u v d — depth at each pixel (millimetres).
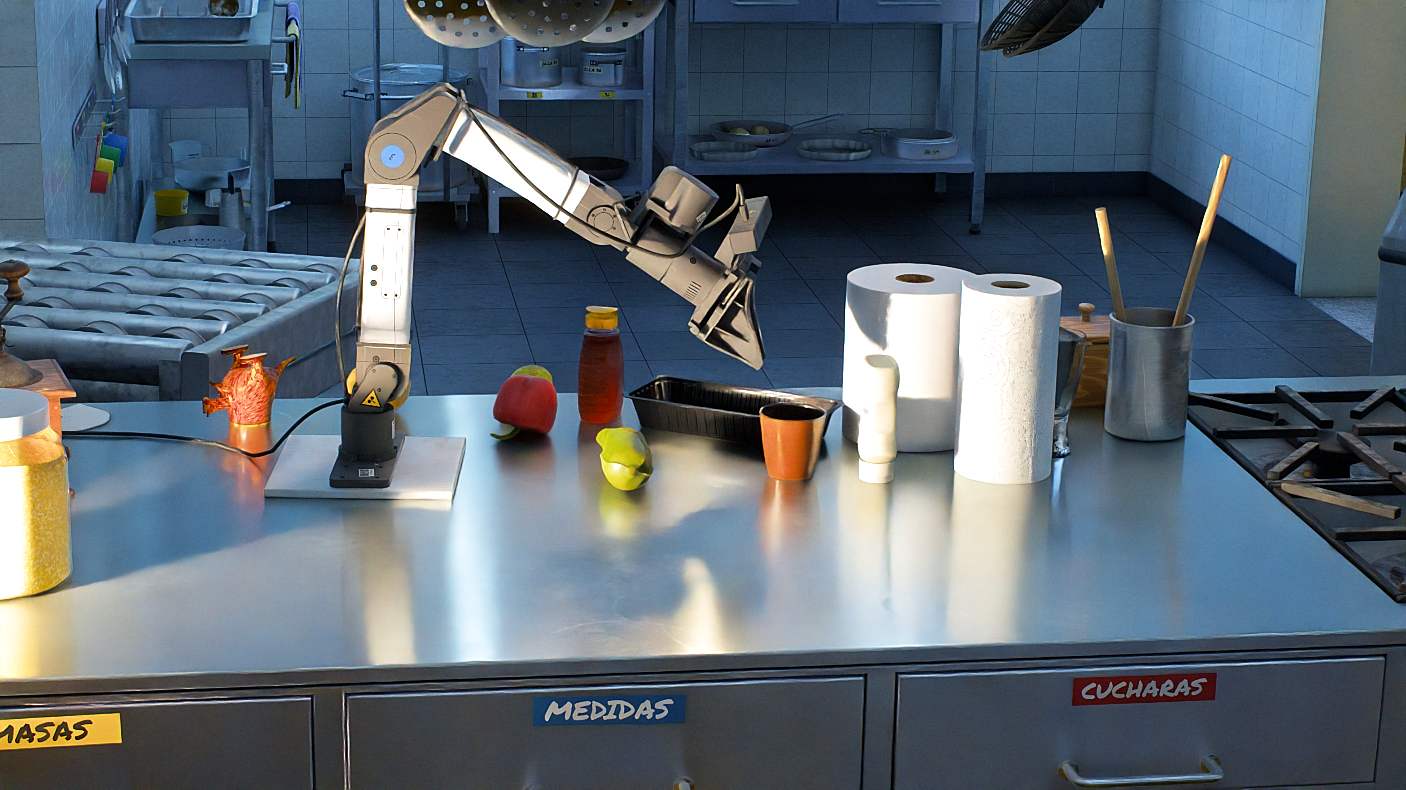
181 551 2805
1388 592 2762
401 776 2535
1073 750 2635
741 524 2930
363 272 3070
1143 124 9256
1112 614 2678
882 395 3041
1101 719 2630
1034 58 9131
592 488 3045
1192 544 2895
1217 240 8591
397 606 2658
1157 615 2677
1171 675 2628
